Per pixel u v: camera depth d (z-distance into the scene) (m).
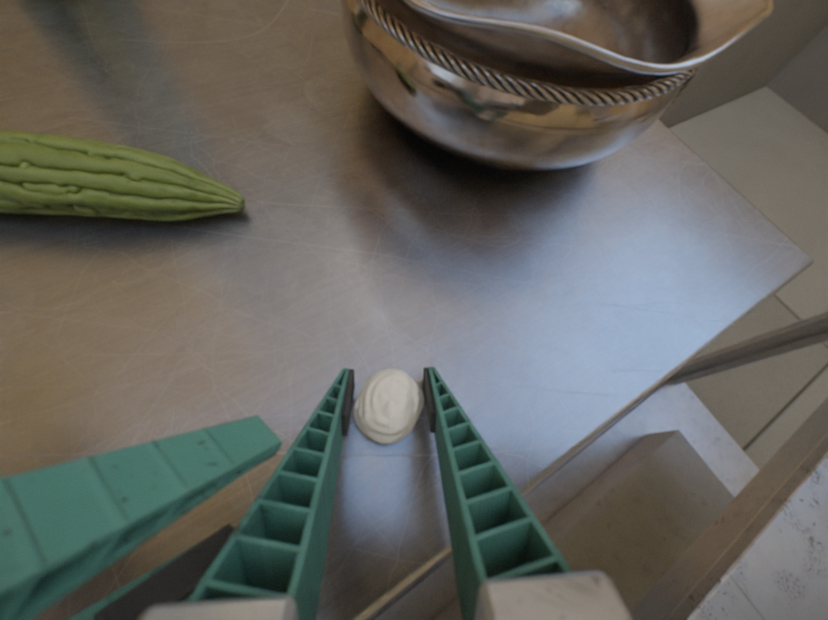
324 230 0.201
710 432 0.927
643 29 0.257
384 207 0.214
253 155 0.217
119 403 0.151
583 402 0.179
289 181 0.212
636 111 0.181
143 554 0.132
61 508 0.056
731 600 0.266
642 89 0.168
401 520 0.147
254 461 0.083
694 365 0.901
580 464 0.849
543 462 0.164
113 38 0.243
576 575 0.068
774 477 0.343
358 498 0.148
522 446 0.166
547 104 0.167
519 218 0.224
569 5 0.287
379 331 0.180
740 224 0.249
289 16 0.280
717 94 1.699
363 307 0.185
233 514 0.140
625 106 0.176
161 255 0.182
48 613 0.122
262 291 0.181
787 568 0.281
